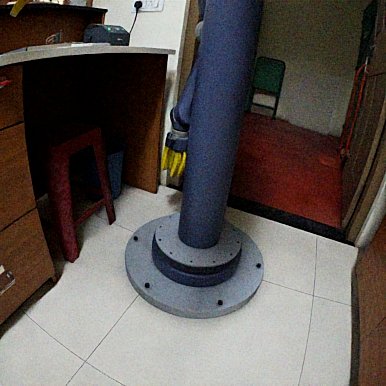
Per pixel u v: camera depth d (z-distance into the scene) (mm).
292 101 3535
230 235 967
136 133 1296
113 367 590
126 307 787
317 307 861
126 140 1339
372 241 859
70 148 786
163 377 592
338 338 730
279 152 2323
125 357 628
